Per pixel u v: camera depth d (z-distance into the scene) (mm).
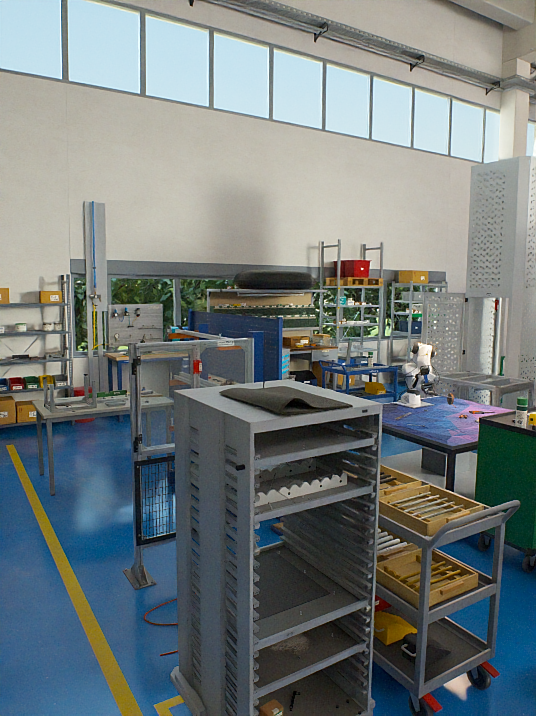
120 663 2624
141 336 7915
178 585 2235
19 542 3869
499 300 7100
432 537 2105
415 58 10012
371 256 10131
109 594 3228
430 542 2106
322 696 2164
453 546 3876
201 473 1972
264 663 1964
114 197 7571
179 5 7743
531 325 6364
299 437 2035
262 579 2203
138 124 7631
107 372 7785
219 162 8339
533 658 2670
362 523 2027
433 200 10825
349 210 9748
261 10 8187
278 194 8946
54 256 7242
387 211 10220
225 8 8112
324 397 1995
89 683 2482
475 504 2421
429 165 10667
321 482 1980
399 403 5182
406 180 10390
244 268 8750
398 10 9855
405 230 10512
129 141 7593
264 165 8752
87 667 2590
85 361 7606
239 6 8078
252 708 1771
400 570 2563
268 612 1975
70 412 4740
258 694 1794
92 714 2296
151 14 7580
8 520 4233
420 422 4489
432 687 2241
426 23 10245
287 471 2135
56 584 3326
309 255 9398
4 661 2615
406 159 10334
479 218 6568
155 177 7843
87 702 2364
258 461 1694
